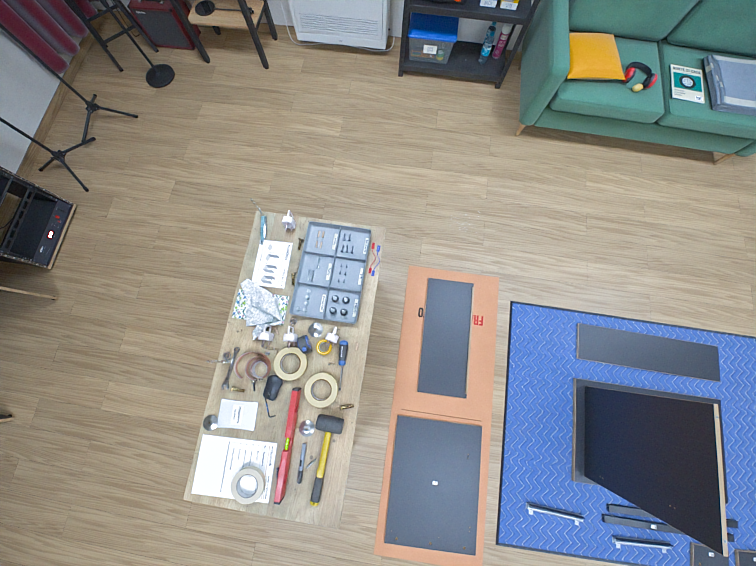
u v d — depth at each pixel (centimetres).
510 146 220.4
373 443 176.1
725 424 176.0
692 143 197.9
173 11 215.2
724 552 98.1
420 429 175.3
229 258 202.4
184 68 239.3
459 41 230.5
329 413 109.5
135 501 169.8
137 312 194.6
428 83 233.7
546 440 175.2
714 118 176.7
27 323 193.5
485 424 177.3
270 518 167.6
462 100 229.9
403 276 198.7
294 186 214.2
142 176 217.2
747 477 169.4
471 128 224.1
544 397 180.6
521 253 201.7
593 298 194.4
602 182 213.3
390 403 181.0
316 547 164.2
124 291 197.9
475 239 204.1
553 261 200.2
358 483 171.4
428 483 168.9
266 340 115.6
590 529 164.6
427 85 233.3
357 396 110.8
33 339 191.1
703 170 215.2
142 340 190.5
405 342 188.4
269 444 107.2
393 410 179.5
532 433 176.1
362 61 239.1
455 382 181.1
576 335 188.8
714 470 105.2
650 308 192.6
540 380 182.8
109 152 222.2
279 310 118.0
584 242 203.1
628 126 193.9
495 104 228.9
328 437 104.6
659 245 202.3
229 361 112.6
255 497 101.3
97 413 180.7
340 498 103.3
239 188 214.2
